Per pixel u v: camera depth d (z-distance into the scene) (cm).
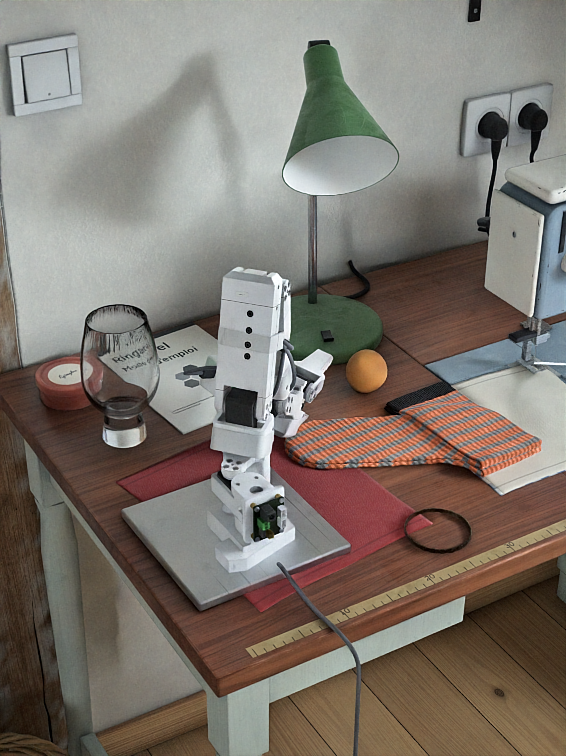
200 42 156.4
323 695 217.9
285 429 141.2
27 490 173.0
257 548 127.9
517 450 143.3
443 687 219.5
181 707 207.2
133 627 195.4
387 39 170.0
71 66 148.4
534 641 228.9
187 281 171.5
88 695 185.0
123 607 192.5
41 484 162.7
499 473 142.7
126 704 202.3
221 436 129.3
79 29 147.8
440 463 144.6
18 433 168.3
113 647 195.2
